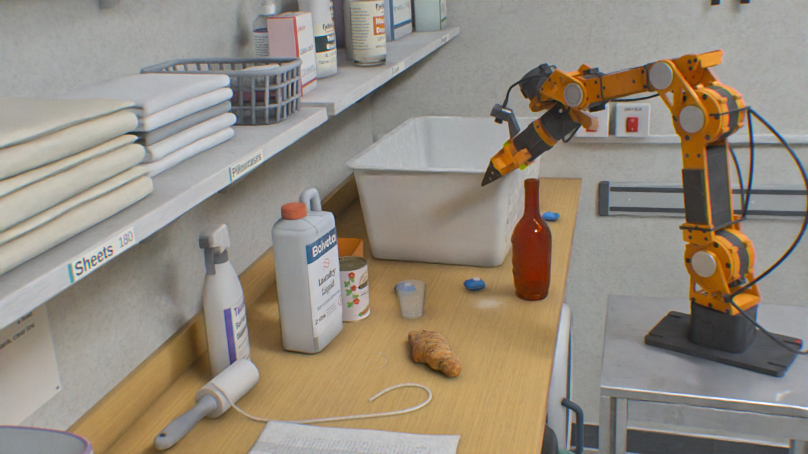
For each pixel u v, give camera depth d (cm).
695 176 131.1
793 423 121.7
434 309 165.8
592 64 237.8
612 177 246.3
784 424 122.1
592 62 237.6
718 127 126.7
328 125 220.4
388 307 167.8
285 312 149.3
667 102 132.0
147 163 96.1
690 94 128.4
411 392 136.0
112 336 128.6
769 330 142.8
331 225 150.8
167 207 86.5
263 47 152.5
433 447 120.4
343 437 124.0
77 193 77.9
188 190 90.7
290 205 145.6
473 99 249.3
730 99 128.0
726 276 131.4
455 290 174.1
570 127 153.8
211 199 157.9
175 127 100.3
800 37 223.0
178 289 147.2
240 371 135.9
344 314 161.6
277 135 114.4
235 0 165.6
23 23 108.1
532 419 126.9
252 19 173.4
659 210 244.5
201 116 105.8
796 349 134.2
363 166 183.3
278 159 188.5
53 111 80.7
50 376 114.3
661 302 155.0
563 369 207.8
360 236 209.1
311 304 146.9
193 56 150.0
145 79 109.3
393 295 173.3
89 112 80.7
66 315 117.9
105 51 124.8
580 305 261.4
